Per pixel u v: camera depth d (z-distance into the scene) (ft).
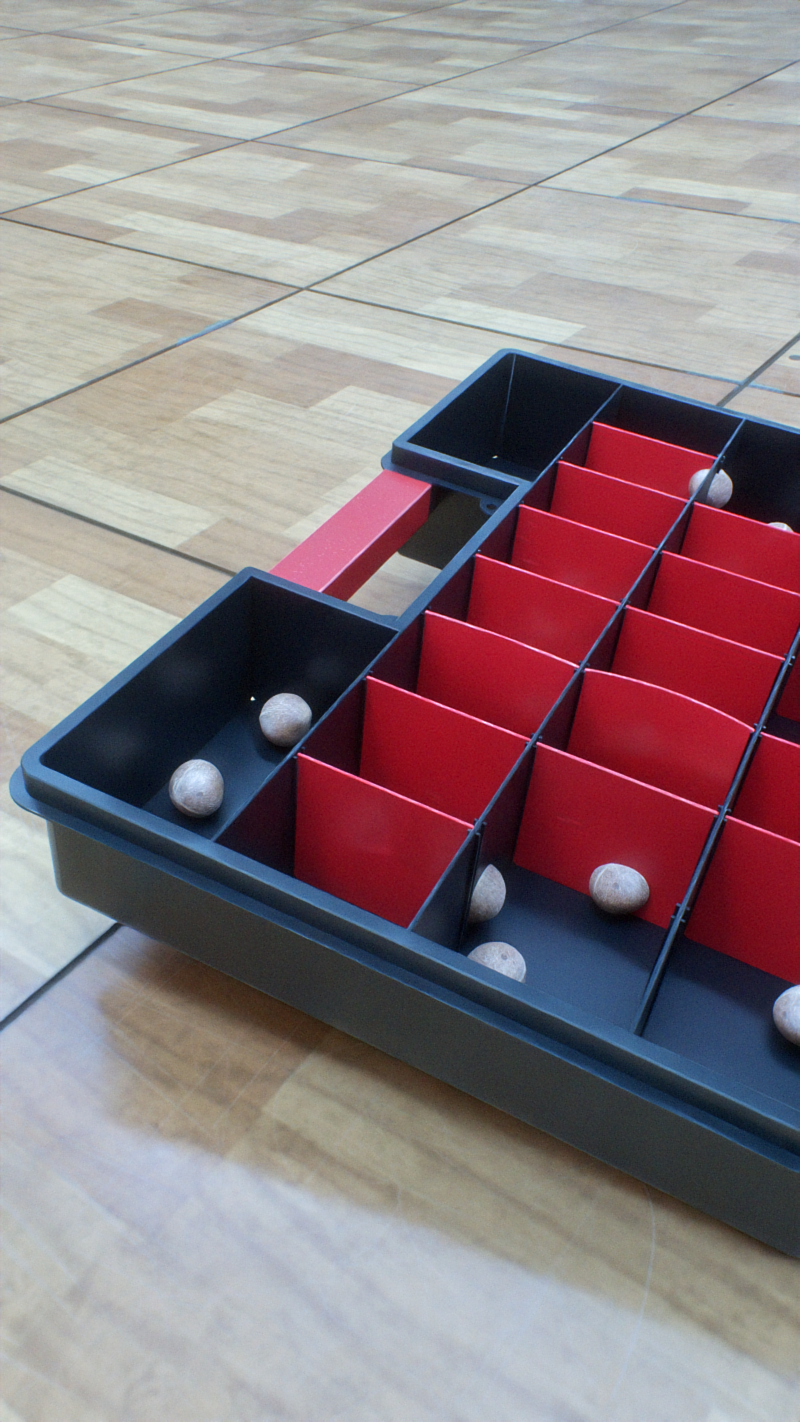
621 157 5.045
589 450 2.207
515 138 5.354
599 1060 1.165
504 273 3.857
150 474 2.729
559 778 1.490
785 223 4.236
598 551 1.902
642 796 1.444
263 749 1.748
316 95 6.162
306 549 1.810
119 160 5.098
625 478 2.206
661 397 2.277
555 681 1.636
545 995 1.175
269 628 1.730
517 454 2.486
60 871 1.462
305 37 7.580
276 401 3.059
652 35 7.419
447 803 1.610
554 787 1.502
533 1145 1.348
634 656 1.768
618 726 1.647
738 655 1.687
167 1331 1.193
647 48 7.074
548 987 1.466
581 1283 1.225
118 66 6.808
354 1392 1.146
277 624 1.718
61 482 2.699
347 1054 1.448
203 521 2.547
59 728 1.405
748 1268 1.236
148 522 2.545
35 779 1.340
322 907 1.234
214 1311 1.207
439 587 1.708
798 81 6.187
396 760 1.607
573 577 1.952
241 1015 1.497
